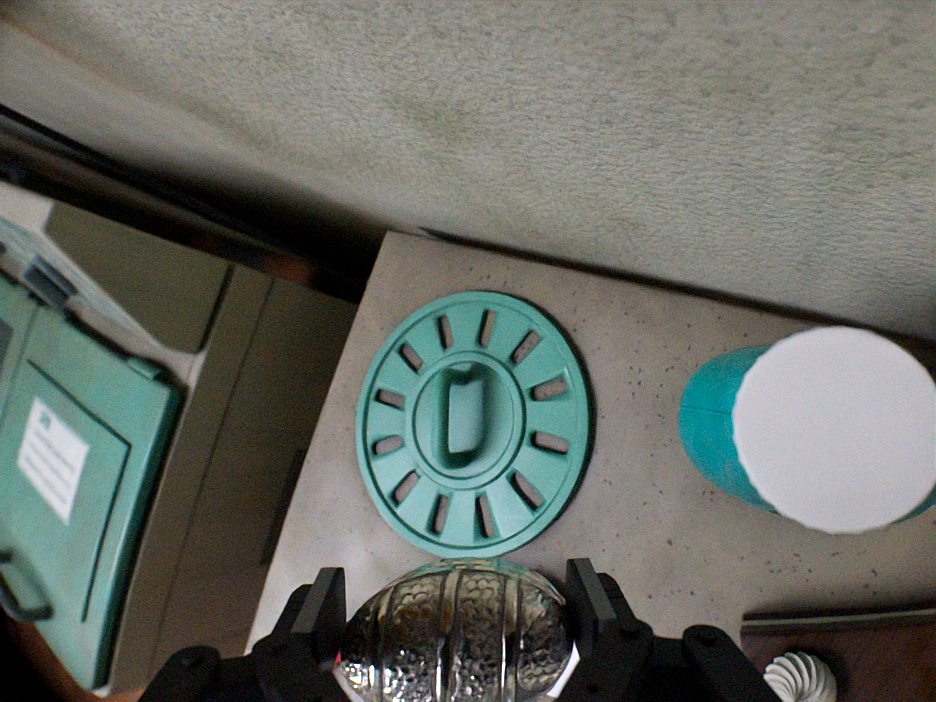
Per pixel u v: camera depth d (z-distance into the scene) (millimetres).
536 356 402
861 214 203
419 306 458
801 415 122
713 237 284
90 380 523
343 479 443
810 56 130
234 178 566
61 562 470
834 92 140
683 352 366
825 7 113
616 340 386
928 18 105
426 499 406
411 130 269
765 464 122
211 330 491
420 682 141
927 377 114
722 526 329
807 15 117
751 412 126
